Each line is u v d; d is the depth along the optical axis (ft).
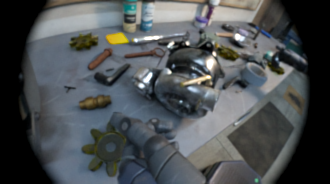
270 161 3.968
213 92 0.748
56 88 1.149
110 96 1.213
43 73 1.231
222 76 1.169
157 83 0.944
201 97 0.757
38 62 1.317
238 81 1.667
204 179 0.247
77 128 0.956
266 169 3.756
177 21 2.870
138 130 0.345
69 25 1.795
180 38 2.275
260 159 3.990
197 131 1.136
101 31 1.978
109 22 2.116
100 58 1.441
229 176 2.796
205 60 0.938
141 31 2.191
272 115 5.494
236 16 3.870
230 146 4.185
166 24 2.588
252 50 2.602
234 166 2.977
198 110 0.939
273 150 4.280
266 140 4.542
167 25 2.562
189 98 0.803
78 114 1.033
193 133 1.117
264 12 4.556
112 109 1.128
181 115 1.135
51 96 1.083
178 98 0.923
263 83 1.711
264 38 3.454
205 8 2.995
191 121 1.194
